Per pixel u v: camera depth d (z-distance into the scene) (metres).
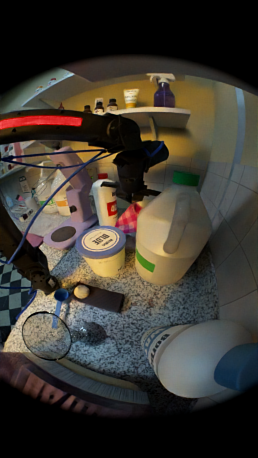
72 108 0.260
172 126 0.292
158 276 0.260
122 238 0.275
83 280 0.307
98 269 0.283
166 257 0.203
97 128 0.108
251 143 0.103
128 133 0.127
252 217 0.142
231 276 0.173
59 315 0.193
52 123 0.070
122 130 0.119
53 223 0.555
